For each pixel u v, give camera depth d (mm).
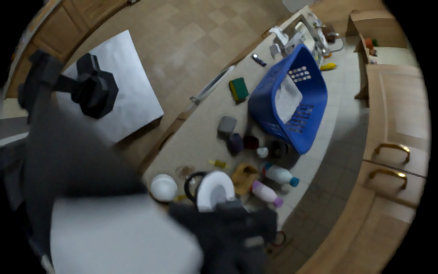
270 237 107
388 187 96
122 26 989
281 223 534
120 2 738
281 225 525
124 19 970
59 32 325
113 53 409
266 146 772
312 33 952
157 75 1283
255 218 115
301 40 839
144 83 493
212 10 1364
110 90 431
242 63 640
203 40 1405
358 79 569
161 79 1307
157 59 1251
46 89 56
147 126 1322
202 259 52
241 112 673
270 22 1761
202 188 201
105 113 436
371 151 188
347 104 600
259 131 735
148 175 537
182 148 583
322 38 1016
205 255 57
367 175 173
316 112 650
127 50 434
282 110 722
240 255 51
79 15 414
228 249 54
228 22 1481
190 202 632
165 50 1264
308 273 132
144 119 515
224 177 241
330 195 434
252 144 658
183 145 583
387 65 154
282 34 726
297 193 586
